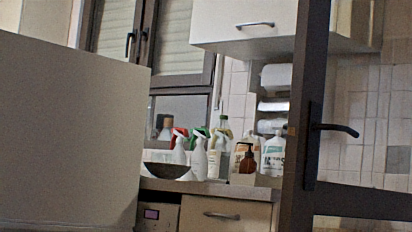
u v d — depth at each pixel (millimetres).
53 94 2311
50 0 4058
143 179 2620
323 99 1838
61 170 2334
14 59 2206
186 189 2467
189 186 2460
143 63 3680
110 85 2481
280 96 3036
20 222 2232
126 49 3712
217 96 3268
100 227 2461
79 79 2386
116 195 2499
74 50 2371
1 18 4052
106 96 2468
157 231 2582
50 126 2303
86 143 2407
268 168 2805
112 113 2487
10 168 2196
